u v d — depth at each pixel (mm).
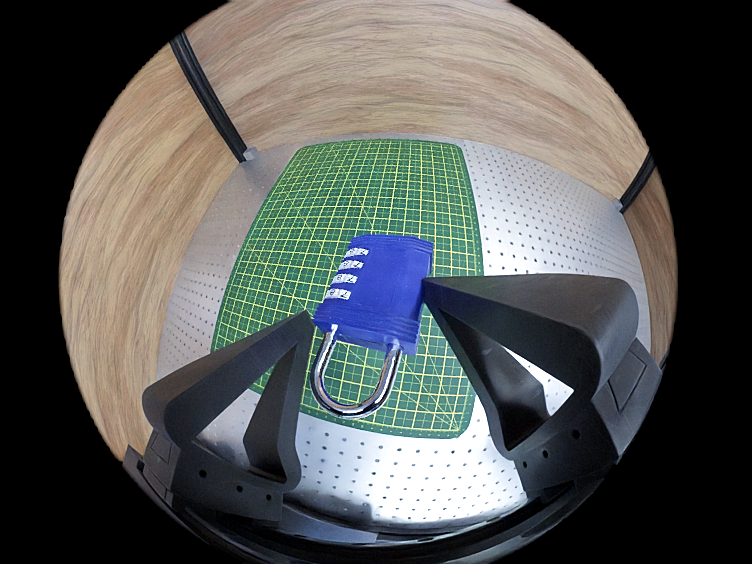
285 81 296
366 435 208
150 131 149
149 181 222
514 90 208
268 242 348
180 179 326
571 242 257
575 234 260
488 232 293
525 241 276
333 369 248
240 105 342
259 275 323
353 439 207
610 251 221
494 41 106
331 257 312
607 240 232
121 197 145
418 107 356
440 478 162
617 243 219
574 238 258
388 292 77
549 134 261
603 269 215
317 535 92
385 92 331
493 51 135
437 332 247
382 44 200
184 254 404
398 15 113
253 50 172
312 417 225
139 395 181
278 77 279
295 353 70
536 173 338
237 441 210
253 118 400
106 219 113
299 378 67
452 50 176
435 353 237
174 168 290
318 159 432
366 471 183
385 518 135
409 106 359
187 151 310
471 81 240
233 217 410
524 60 112
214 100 283
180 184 332
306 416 227
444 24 112
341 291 82
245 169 506
